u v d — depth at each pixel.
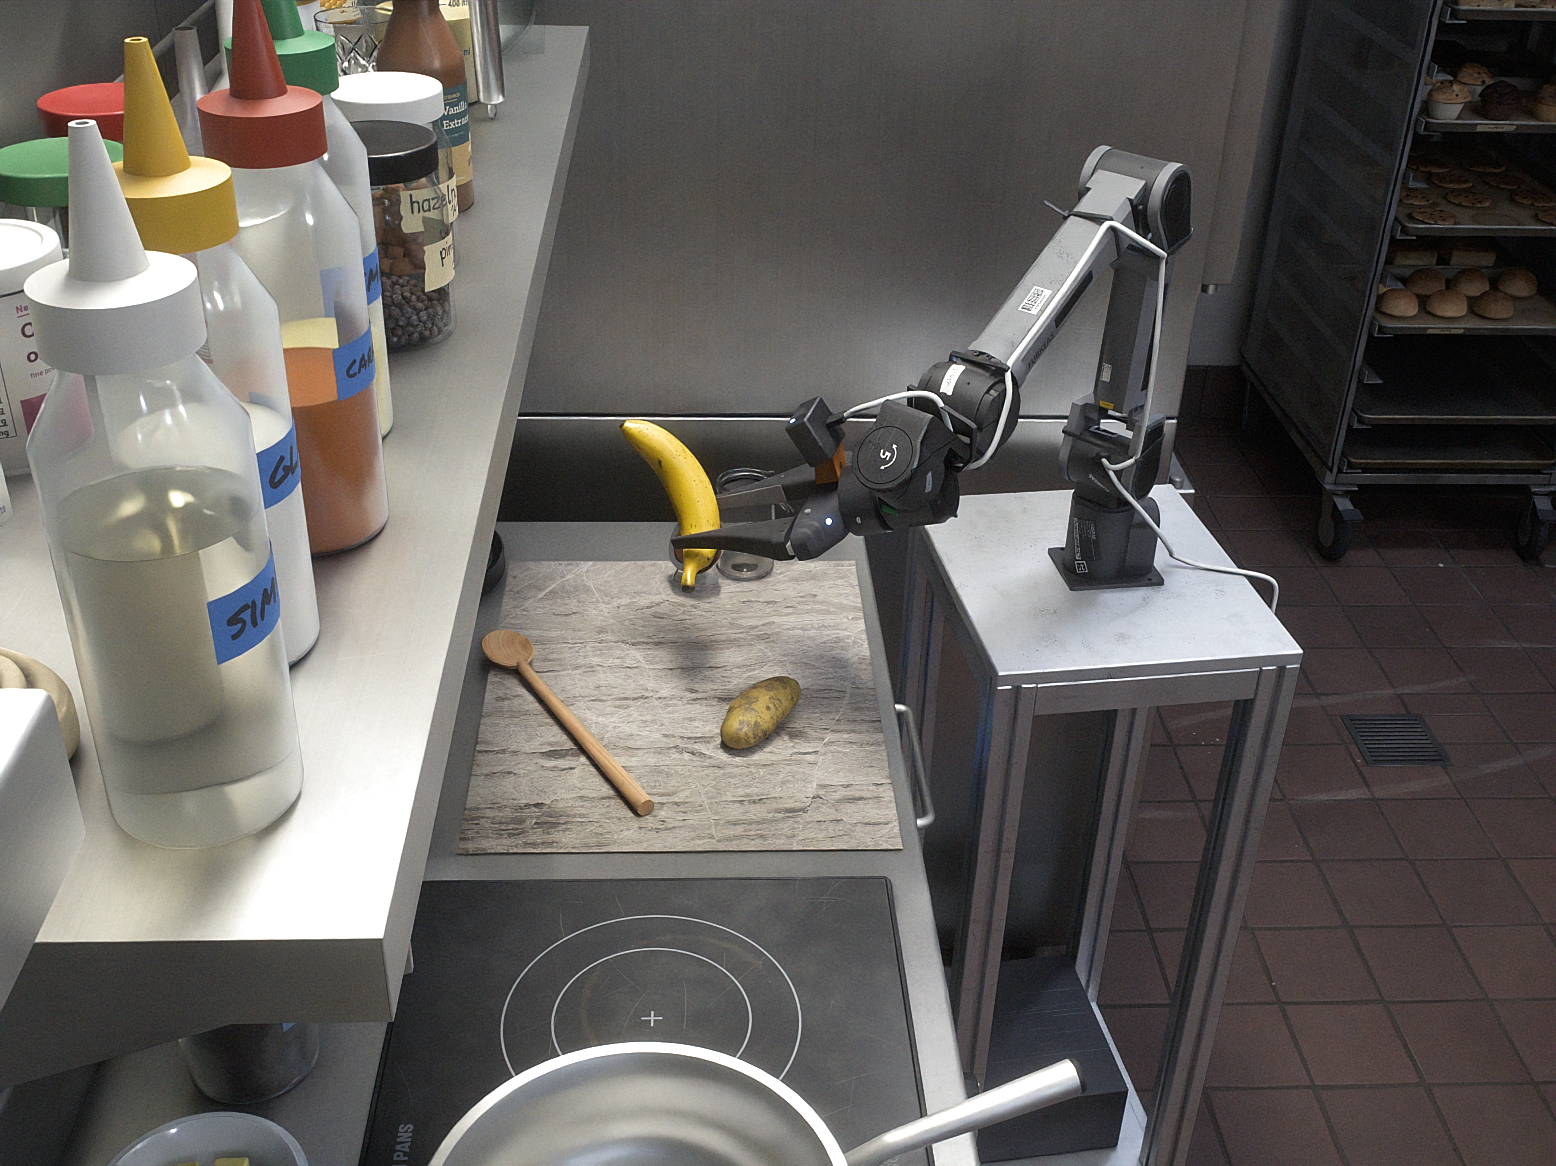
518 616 1.606
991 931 1.701
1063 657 1.556
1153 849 2.724
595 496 1.895
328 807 0.542
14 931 0.320
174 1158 1.032
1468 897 2.643
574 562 1.698
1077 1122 1.972
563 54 1.415
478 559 0.715
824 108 1.678
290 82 0.678
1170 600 1.651
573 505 1.900
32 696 0.336
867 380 1.836
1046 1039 2.022
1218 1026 2.388
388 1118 1.076
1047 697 1.557
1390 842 2.755
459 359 0.856
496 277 0.958
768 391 1.838
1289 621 3.346
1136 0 1.637
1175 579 1.686
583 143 1.684
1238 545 3.611
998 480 1.910
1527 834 2.783
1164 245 1.466
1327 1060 2.339
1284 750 2.968
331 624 0.637
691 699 1.495
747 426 1.859
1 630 0.627
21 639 0.622
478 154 1.162
